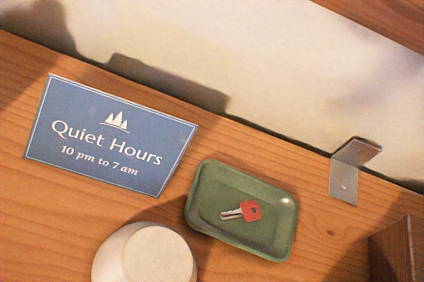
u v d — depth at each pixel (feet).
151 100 2.106
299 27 1.840
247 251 1.931
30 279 1.649
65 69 2.021
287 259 2.024
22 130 1.850
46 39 2.099
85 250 1.751
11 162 1.787
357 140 2.202
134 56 2.096
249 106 2.232
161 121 1.719
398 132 2.212
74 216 1.787
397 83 1.982
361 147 2.227
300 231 2.101
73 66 2.040
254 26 1.870
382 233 2.127
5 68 1.929
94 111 1.693
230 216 1.981
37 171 1.807
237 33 1.909
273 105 2.201
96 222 1.807
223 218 1.967
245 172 2.125
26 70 1.957
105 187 1.874
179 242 1.708
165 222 1.902
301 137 2.348
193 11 1.859
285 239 2.009
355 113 2.159
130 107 1.685
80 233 1.770
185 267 1.679
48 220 1.749
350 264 2.122
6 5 1.983
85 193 1.837
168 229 1.714
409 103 2.059
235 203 2.022
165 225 1.774
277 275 1.978
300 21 1.818
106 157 1.808
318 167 2.278
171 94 2.251
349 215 2.228
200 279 1.858
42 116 1.703
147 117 1.709
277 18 1.823
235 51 1.984
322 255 2.091
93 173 1.853
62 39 2.084
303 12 1.784
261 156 2.190
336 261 2.103
